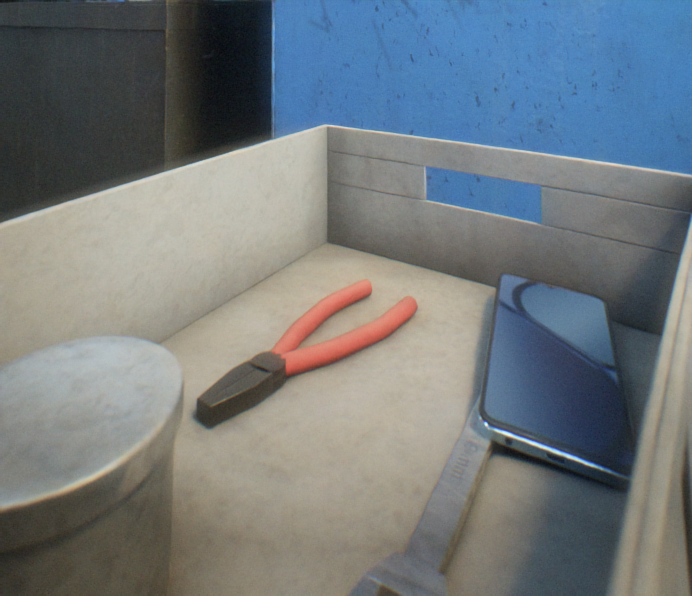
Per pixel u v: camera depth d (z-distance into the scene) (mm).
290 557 274
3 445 237
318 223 591
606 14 522
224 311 474
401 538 283
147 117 940
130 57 968
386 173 568
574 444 325
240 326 452
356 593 252
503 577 267
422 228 547
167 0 913
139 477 231
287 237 551
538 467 324
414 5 634
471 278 523
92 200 388
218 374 397
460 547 279
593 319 437
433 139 543
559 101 545
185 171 450
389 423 352
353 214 587
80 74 1052
